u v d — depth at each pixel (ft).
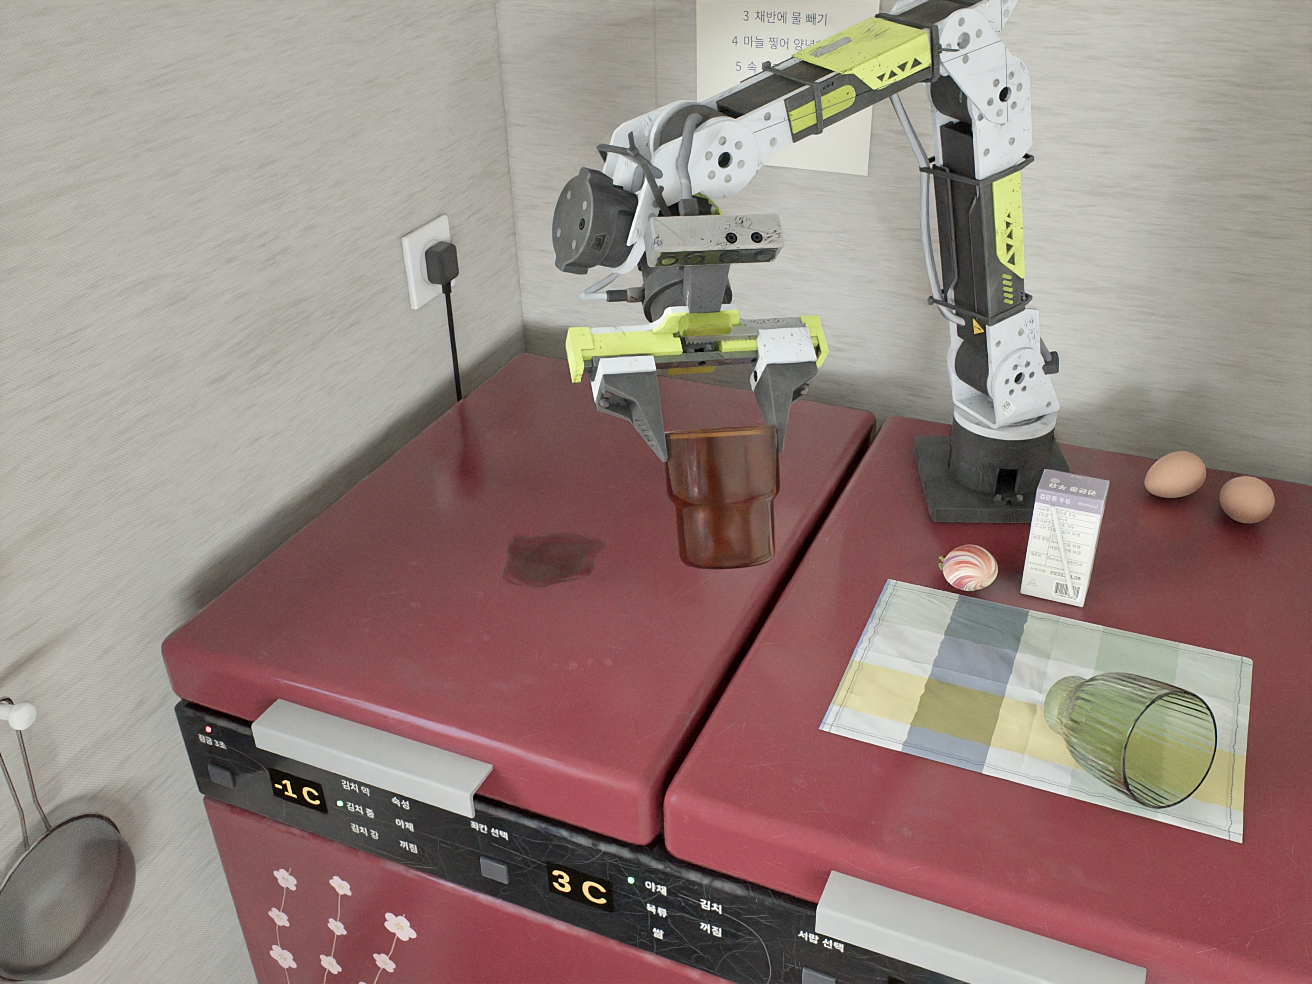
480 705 3.088
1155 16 3.743
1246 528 3.685
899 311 4.555
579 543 3.703
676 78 4.463
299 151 3.767
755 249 2.664
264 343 3.788
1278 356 4.086
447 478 4.062
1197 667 3.139
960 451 3.803
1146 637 3.249
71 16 2.938
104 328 3.207
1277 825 2.684
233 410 3.718
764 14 4.217
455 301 4.753
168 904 3.885
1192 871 2.581
